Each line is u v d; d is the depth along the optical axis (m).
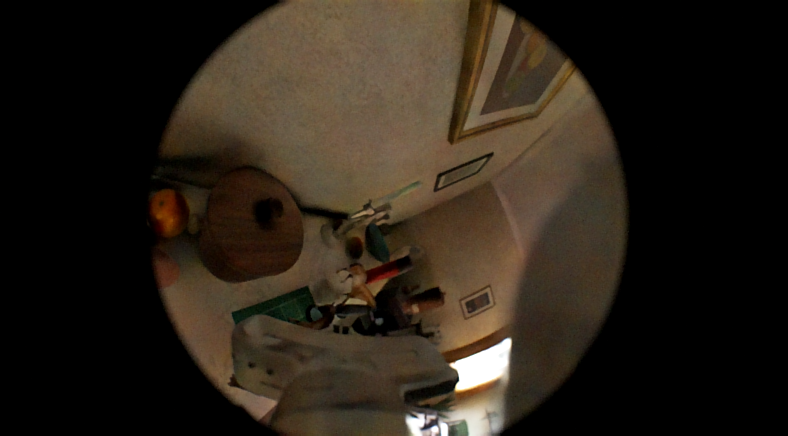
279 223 0.183
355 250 0.682
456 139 0.411
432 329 1.567
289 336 0.086
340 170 0.411
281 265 0.166
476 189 1.813
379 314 1.785
